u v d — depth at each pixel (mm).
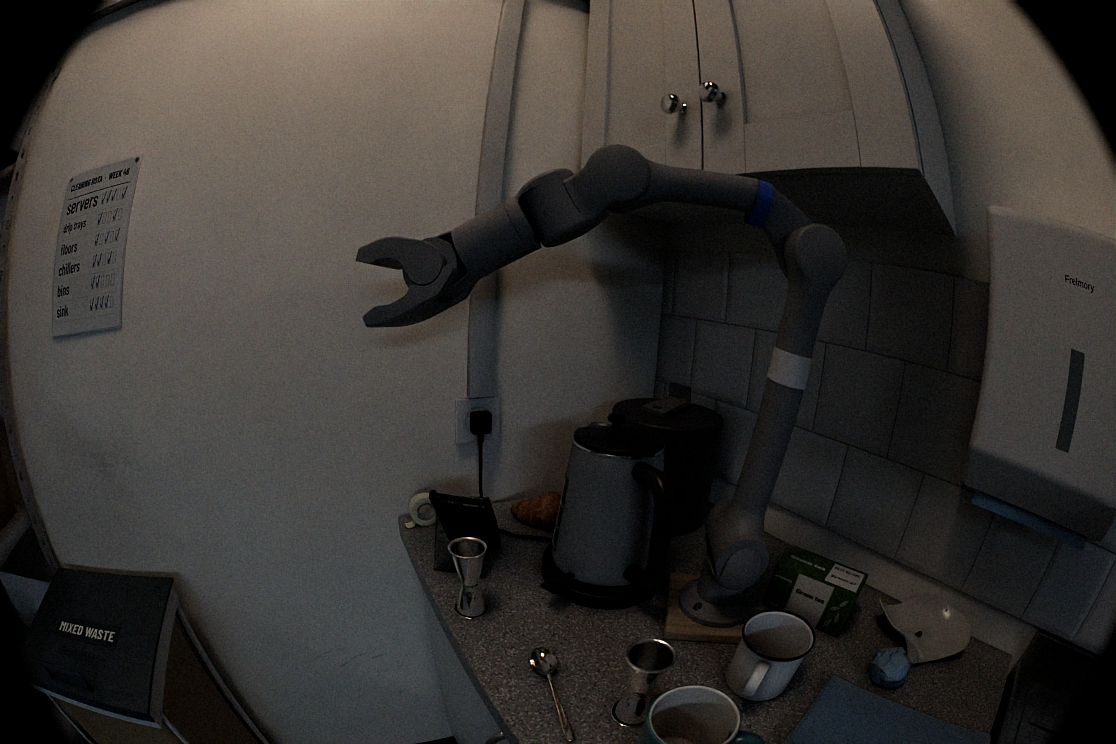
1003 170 260
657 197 416
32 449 282
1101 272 106
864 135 290
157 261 433
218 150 440
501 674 409
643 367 964
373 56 522
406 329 696
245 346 560
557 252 798
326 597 712
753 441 462
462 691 632
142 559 479
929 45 272
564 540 564
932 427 448
